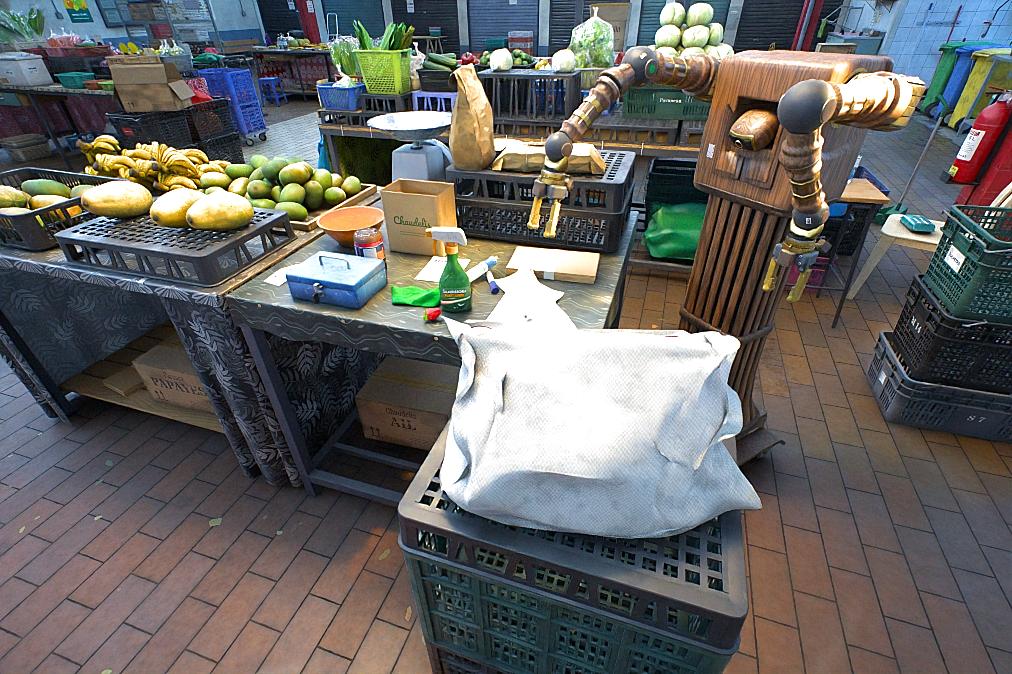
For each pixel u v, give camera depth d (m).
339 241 1.595
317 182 1.872
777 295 1.520
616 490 0.744
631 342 0.784
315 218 1.777
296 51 8.886
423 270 1.475
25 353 2.063
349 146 3.785
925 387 1.974
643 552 0.783
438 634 1.075
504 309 1.271
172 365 1.964
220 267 1.417
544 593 0.819
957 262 1.850
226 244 1.428
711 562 0.993
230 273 1.452
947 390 1.972
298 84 10.137
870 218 2.413
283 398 1.599
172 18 7.787
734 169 1.334
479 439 0.771
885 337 2.242
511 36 13.113
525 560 0.793
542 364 0.795
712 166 1.393
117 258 1.581
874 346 2.320
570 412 0.762
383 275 1.382
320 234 1.738
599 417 0.757
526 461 0.751
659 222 3.220
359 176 3.967
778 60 1.170
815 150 0.961
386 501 1.720
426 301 1.303
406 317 1.259
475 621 0.985
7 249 1.651
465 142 1.500
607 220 1.483
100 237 1.483
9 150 5.965
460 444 0.793
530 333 0.839
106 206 1.520
